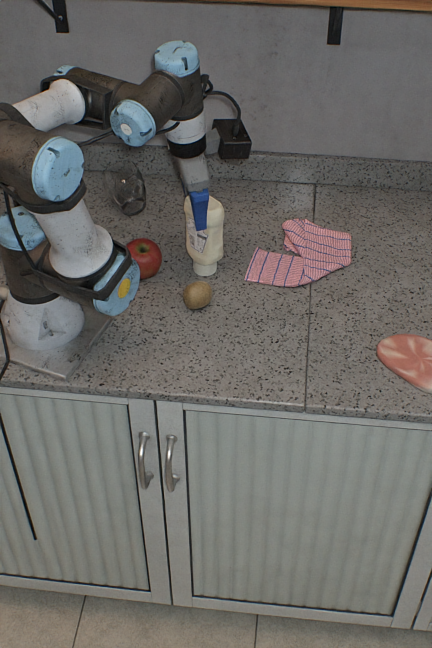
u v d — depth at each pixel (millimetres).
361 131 1561
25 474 1478
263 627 1803
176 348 1293
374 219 1544
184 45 1128
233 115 1571
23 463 1455
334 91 1511
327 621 1811
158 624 1809
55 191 942
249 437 1328
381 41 1434
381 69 1470
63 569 1705
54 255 1099
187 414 1306
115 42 1495
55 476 1471
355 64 1470
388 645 1768
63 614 1827
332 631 1794
